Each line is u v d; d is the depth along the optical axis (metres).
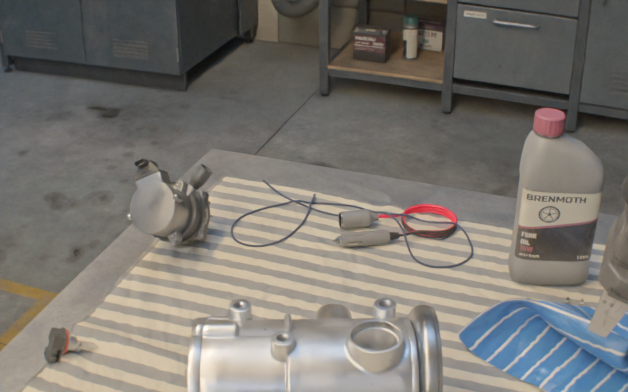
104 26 3.907
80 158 3.396
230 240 1.218
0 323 2.453
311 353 0.791
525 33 3.496
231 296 1.101
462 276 1.142
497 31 3.533
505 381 0.958
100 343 1.008
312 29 4.504
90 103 3.884
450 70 3.682
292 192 1.342
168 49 3.849
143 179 1.142
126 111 3.800
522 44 3.522
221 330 0.816
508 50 3.554
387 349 0.775
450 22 3.585
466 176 3.273
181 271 1.151
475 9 3.523
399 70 3.816
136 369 0.974
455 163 3.367
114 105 3.861
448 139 3.556
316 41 4.528
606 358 0.934
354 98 3.926
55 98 3.942
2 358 0.984
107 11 3.866
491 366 0.981
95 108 3.833
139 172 1.145
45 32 4.035
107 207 3.057
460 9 3.545
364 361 0.778
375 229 1.247
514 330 1.012
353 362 0.786
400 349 0.784
